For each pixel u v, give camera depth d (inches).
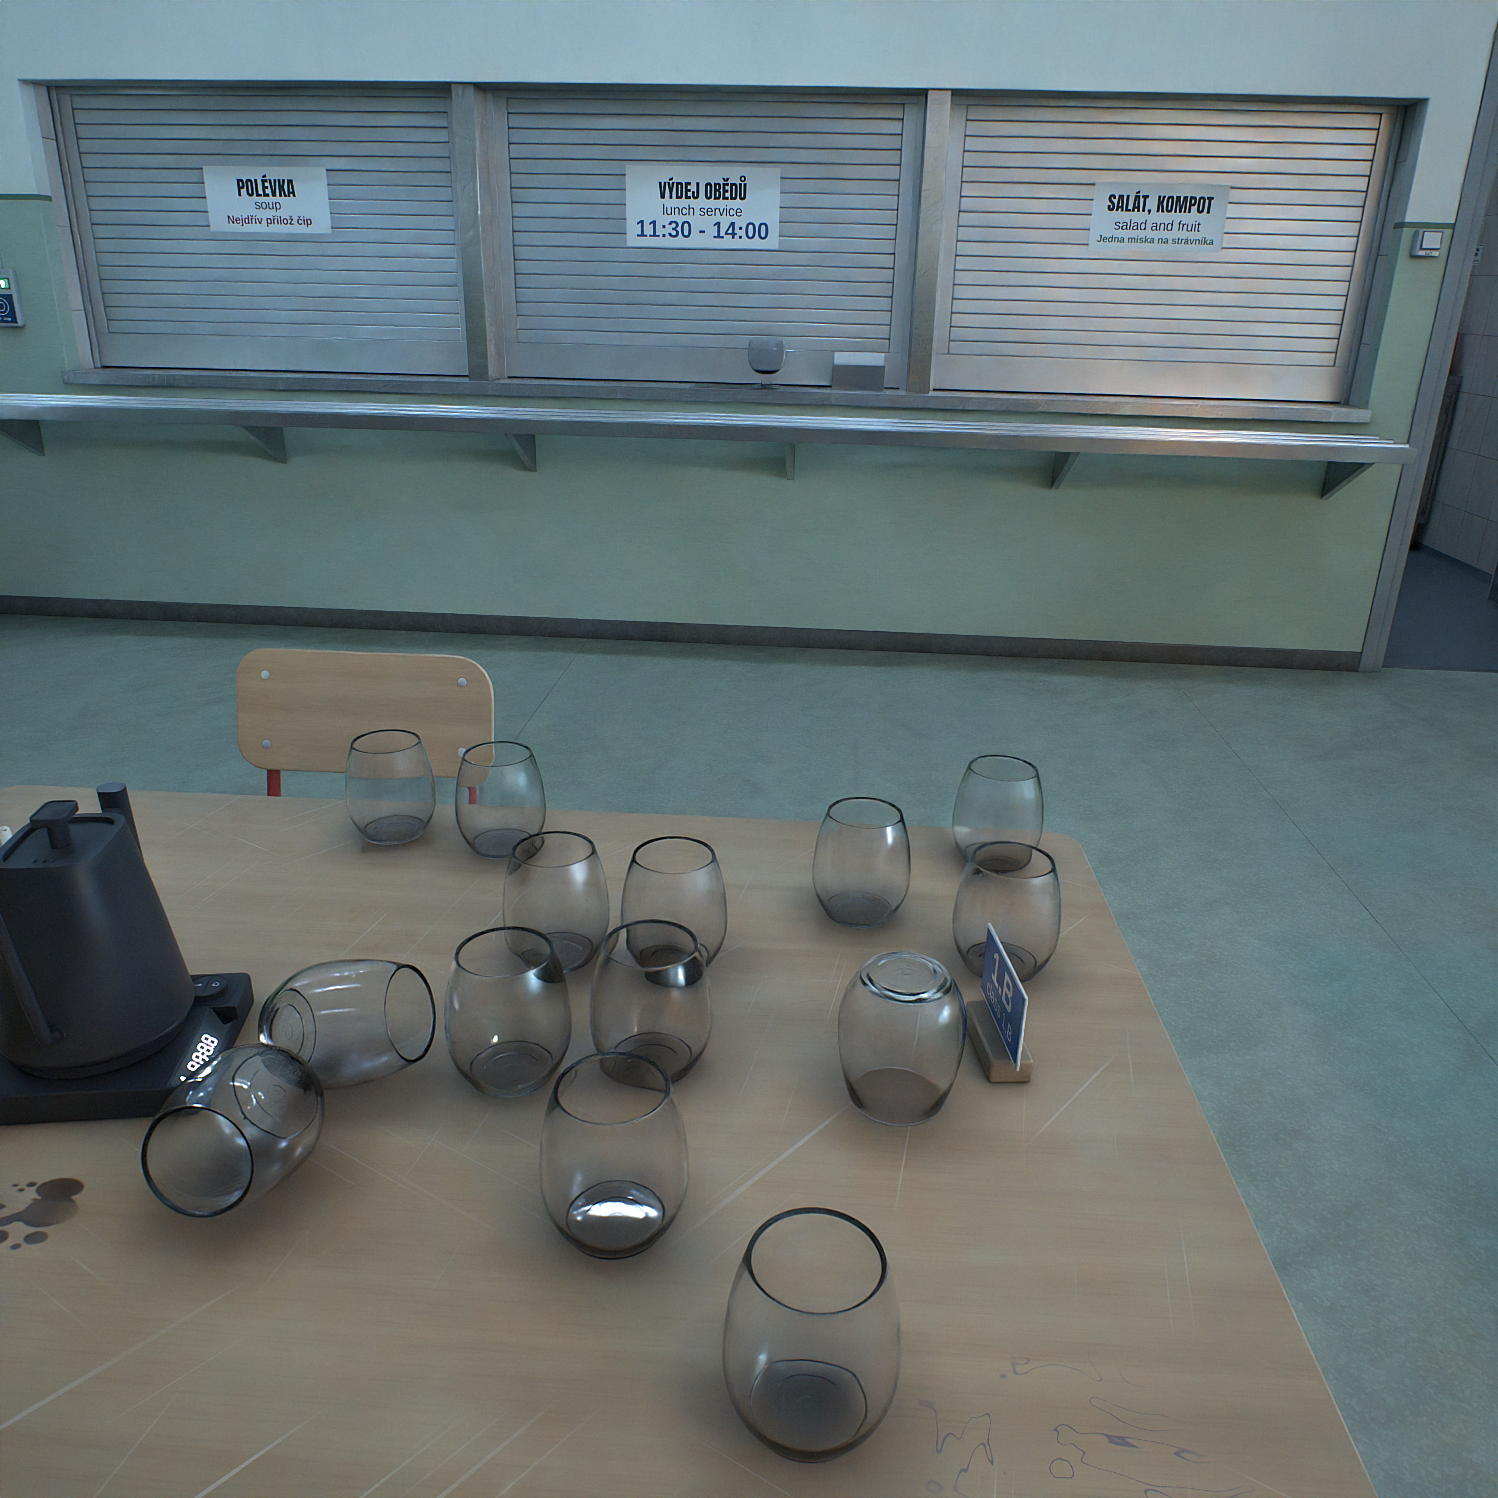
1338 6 129.82
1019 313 150.14
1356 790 118.77
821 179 146.14
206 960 38.64
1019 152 143.60
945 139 138.28
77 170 151.76
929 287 144.36
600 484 155.41
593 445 153.61
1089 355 151.36
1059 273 148.13
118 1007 31.01
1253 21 130.95
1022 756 125.40
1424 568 219.79
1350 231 143.87
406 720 58.75
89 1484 21.75
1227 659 157.62
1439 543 227.41
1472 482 216.51
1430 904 96.51
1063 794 116.12
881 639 160.10
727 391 148.37
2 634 158.73
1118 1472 22.49
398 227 151.72
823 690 144.43
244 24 138.39
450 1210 28.50
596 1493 21.88
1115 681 150.54
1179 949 88.99
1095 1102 32.90
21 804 49.57
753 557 157.52
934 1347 25.11
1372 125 139.53
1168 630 157.04
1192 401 148.42
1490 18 129.14
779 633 160.84
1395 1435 50.96
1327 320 147.75
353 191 150.51
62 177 151.82
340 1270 26.68
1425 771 124.04
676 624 161.45
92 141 150.50
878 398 147.35
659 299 152.67
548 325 154.86
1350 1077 74.69
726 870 45.49
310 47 138.80
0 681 140.55
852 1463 22.56
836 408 149.68
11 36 140.61
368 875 44.42
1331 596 153.80
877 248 148.54
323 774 116.49
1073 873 45.92
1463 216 136.08
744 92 142.48
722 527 156.34
